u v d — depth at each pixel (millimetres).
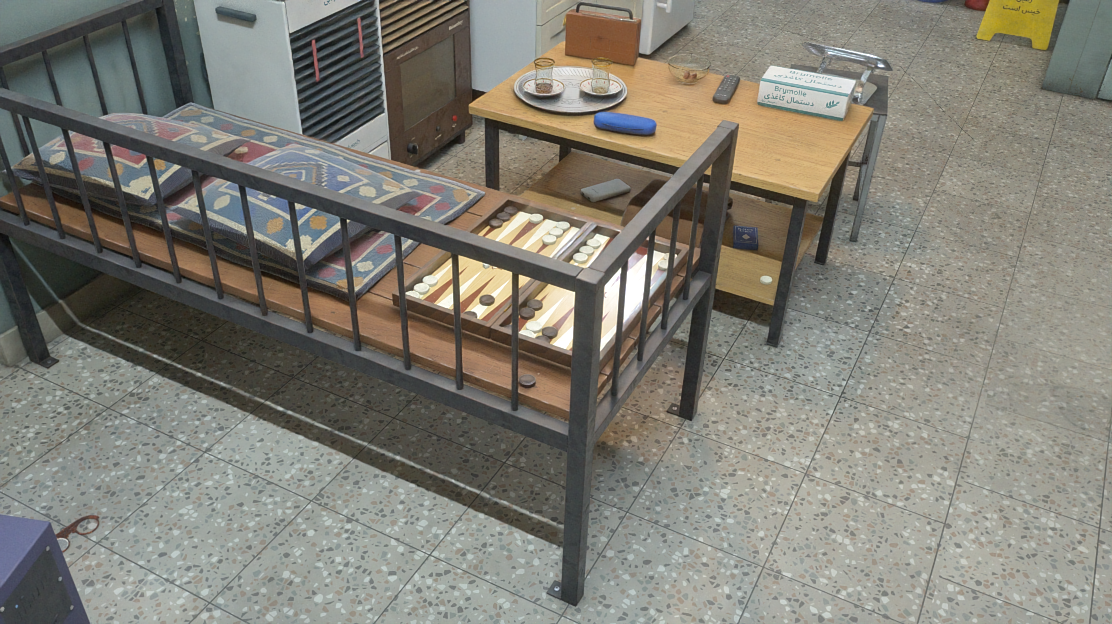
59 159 2151
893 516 2104
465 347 1812
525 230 2135
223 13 2467
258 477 2153
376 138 2895
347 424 2296
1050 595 1945
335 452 2220
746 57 4204
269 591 1909
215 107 2687
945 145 3560
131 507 2074
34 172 2148
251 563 1963
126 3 2381
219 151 2266
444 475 2170
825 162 2381
